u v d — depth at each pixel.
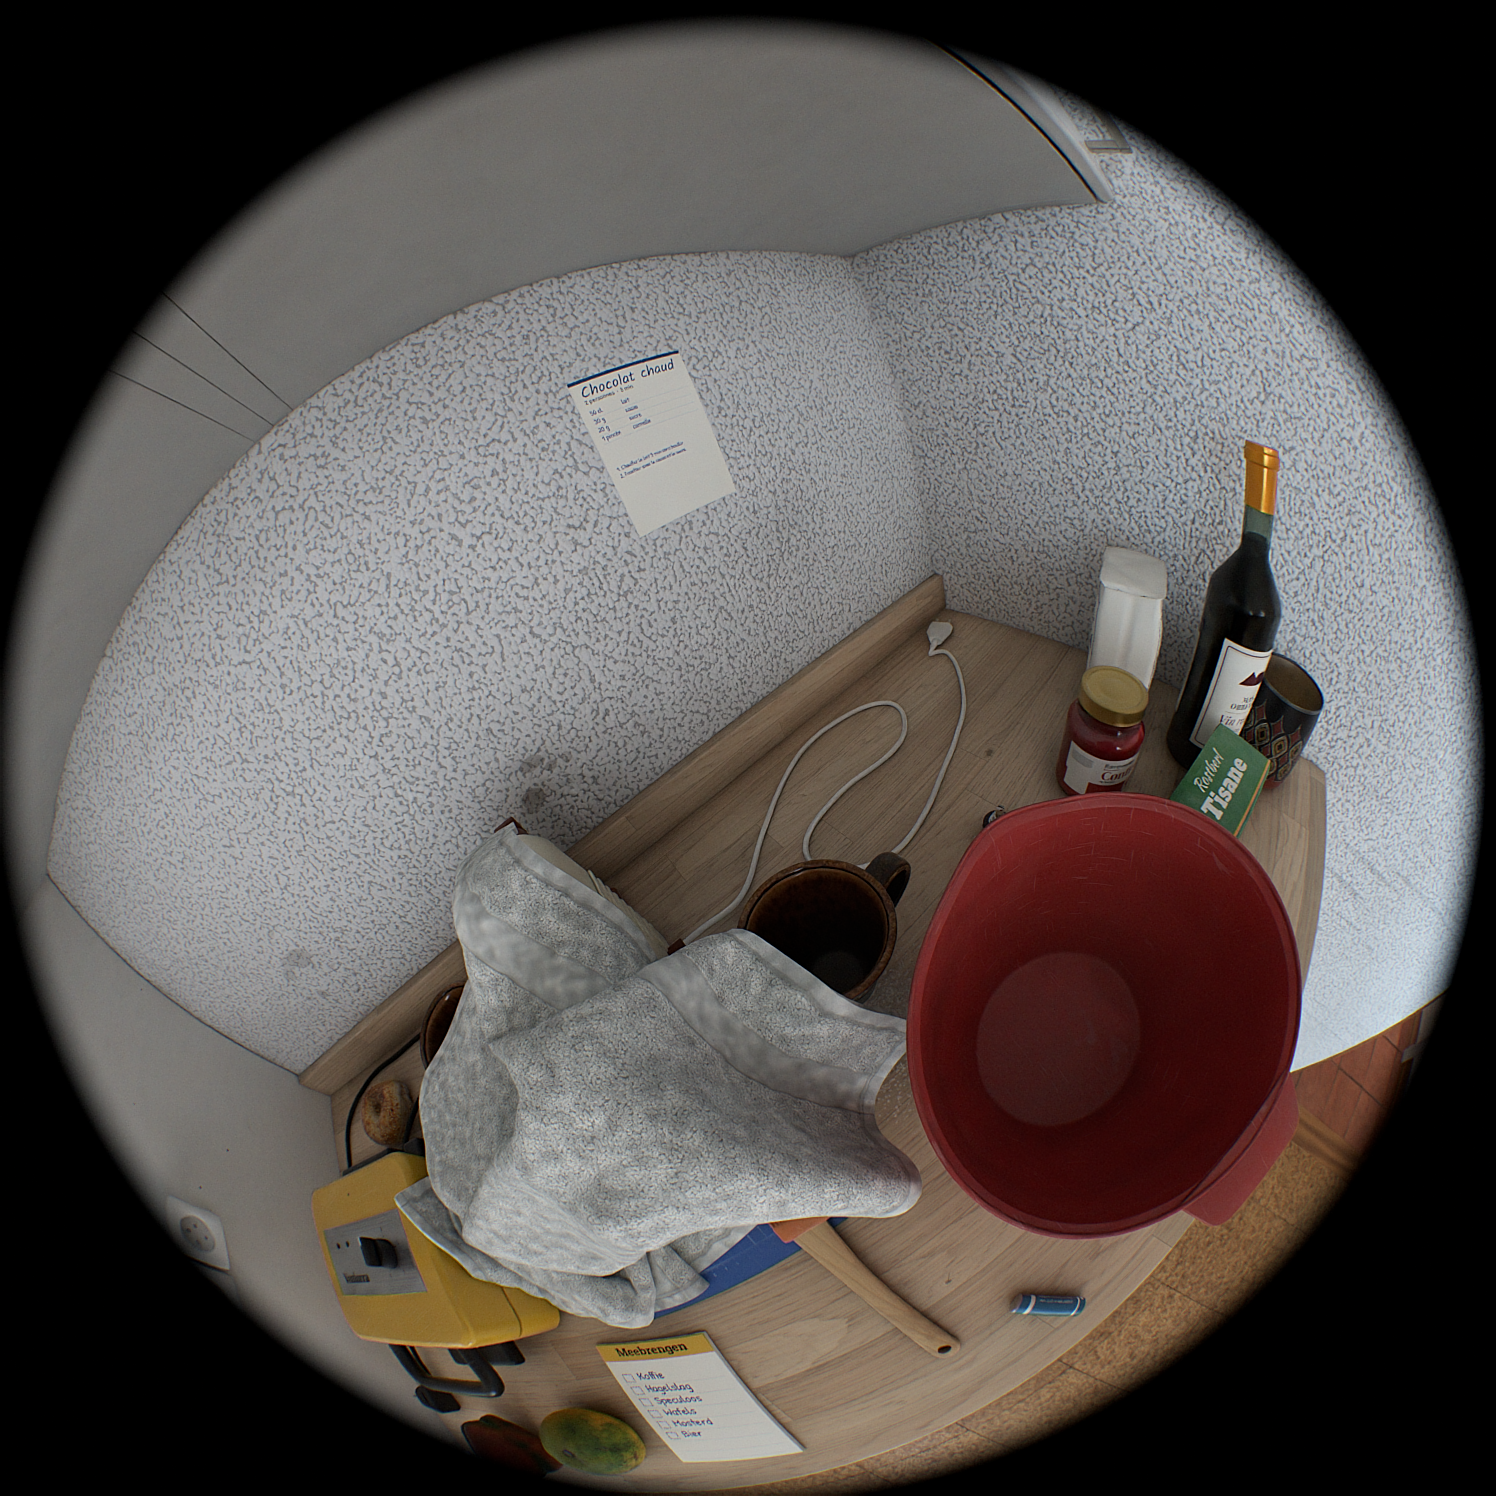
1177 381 0.125
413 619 0.246
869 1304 0.100
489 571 0.266
